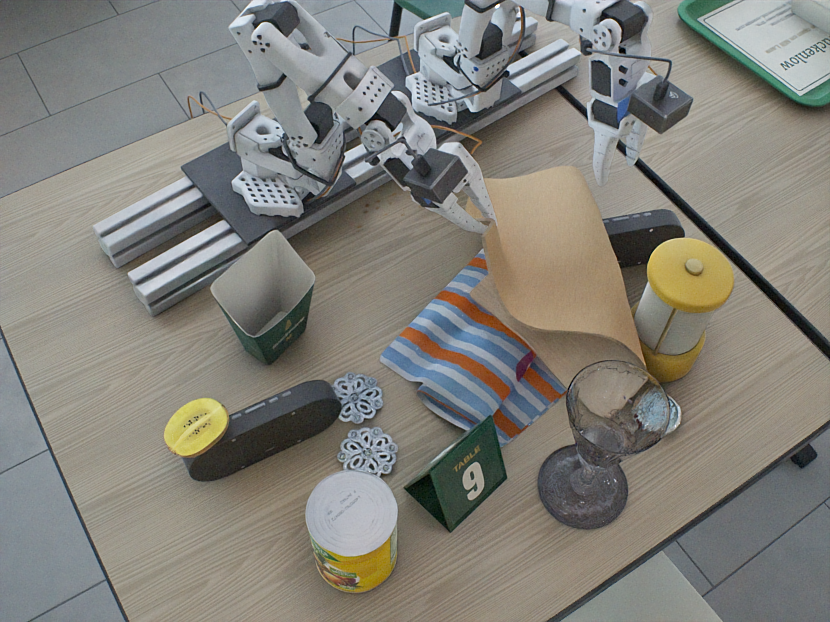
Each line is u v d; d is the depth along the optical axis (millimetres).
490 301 937
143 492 831
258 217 969
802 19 1286
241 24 791
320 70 802
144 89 2241
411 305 966
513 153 1103
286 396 819
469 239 1021
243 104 1138
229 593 780
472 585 792
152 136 1101
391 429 879
